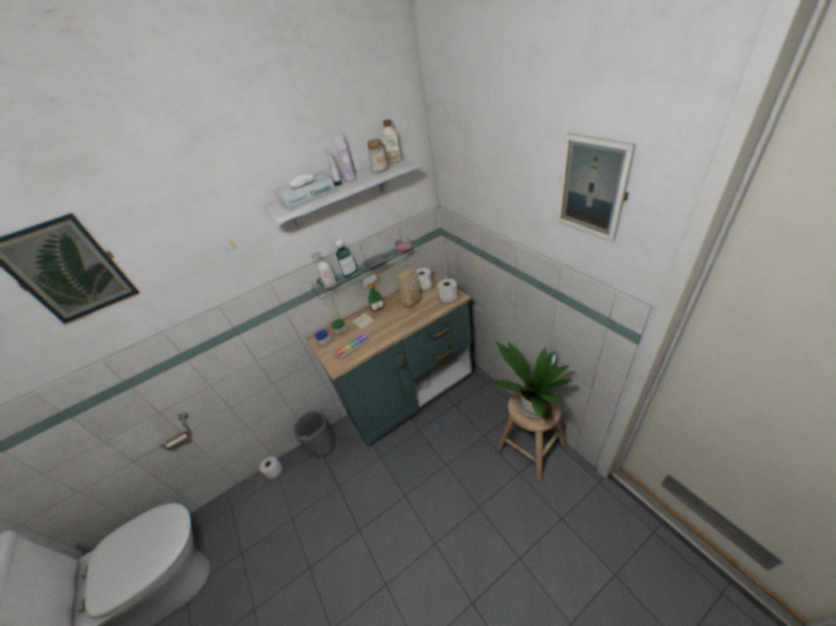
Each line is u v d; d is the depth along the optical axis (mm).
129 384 1618
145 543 1641
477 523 1895
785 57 720
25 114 1072
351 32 1438
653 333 1252
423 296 2138
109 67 1121
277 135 1472
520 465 2087
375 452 2300
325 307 2004
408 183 1922
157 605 1692
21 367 1371
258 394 2040
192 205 1427
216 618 1764
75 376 1481
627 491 1891
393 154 1701
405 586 1739
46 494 1649
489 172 1594
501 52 1248
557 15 1032
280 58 1352
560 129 1200
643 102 955
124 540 1668
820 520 1186
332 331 2034
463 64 1419
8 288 1241
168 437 1857
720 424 1334
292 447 2405
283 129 1473
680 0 796
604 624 1521
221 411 1959
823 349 961
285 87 1406
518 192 1503
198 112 1296
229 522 2113
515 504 1934
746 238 990
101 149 1202
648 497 1850
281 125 1462
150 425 1770
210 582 1889
